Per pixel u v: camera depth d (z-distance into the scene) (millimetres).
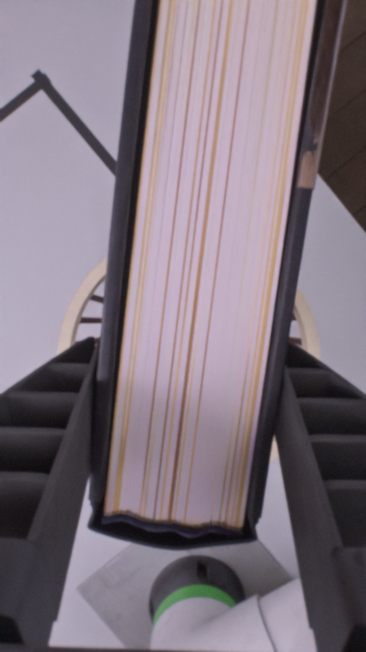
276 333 119
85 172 738
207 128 119
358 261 742
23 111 735
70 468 100
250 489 124
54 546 89
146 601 745
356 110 1484
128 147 115
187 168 120
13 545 77
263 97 117
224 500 125
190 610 621
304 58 115
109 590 744
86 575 753
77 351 135
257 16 116
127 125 114
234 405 123
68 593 753
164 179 119
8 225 739
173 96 118
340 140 1486
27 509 95
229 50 117
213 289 122
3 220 739
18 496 93
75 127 736
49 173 738
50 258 741
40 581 81
